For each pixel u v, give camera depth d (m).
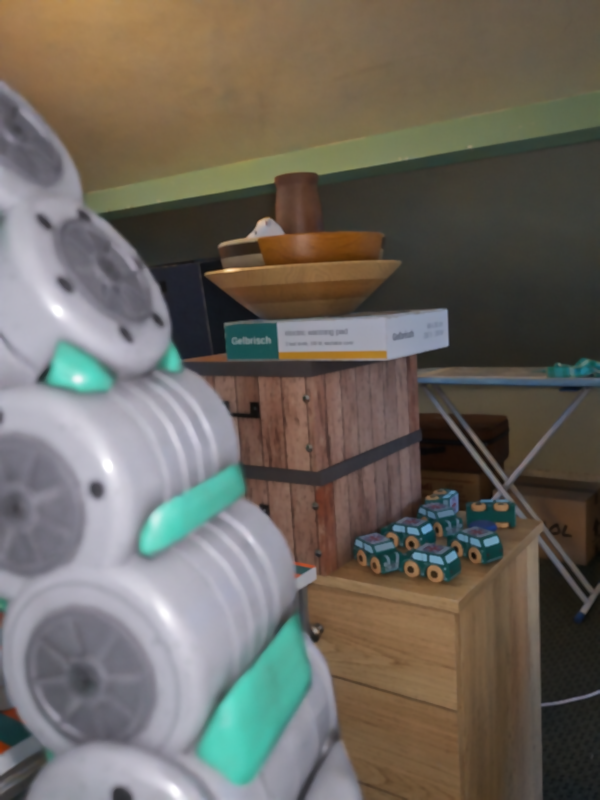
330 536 1.300
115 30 2.493
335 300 1.312
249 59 2.461
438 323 1.328
